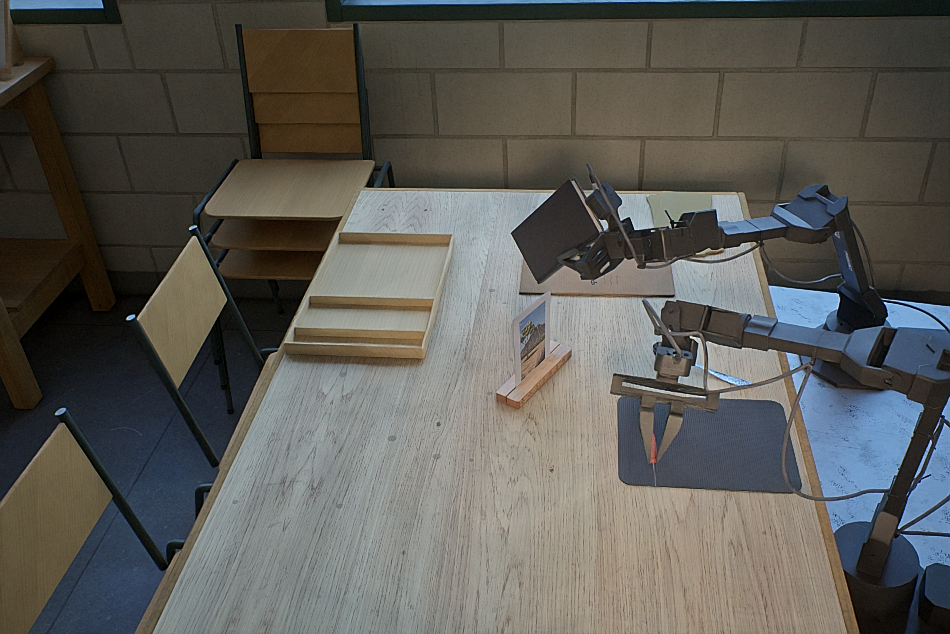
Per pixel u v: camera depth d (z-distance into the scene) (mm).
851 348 1164
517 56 2543
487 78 2590
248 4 2542
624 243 1493
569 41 2502
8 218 3062
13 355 2604
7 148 2904
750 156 2637
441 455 1399
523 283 1776
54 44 2678
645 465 1359
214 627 1160
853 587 1313
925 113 2507
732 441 1393
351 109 2544
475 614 1159
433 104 2657
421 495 1332
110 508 2363
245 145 2802
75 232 2941
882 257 2779
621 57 2511
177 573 1234
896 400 1733
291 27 2567
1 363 2611
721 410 1452
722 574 1193
